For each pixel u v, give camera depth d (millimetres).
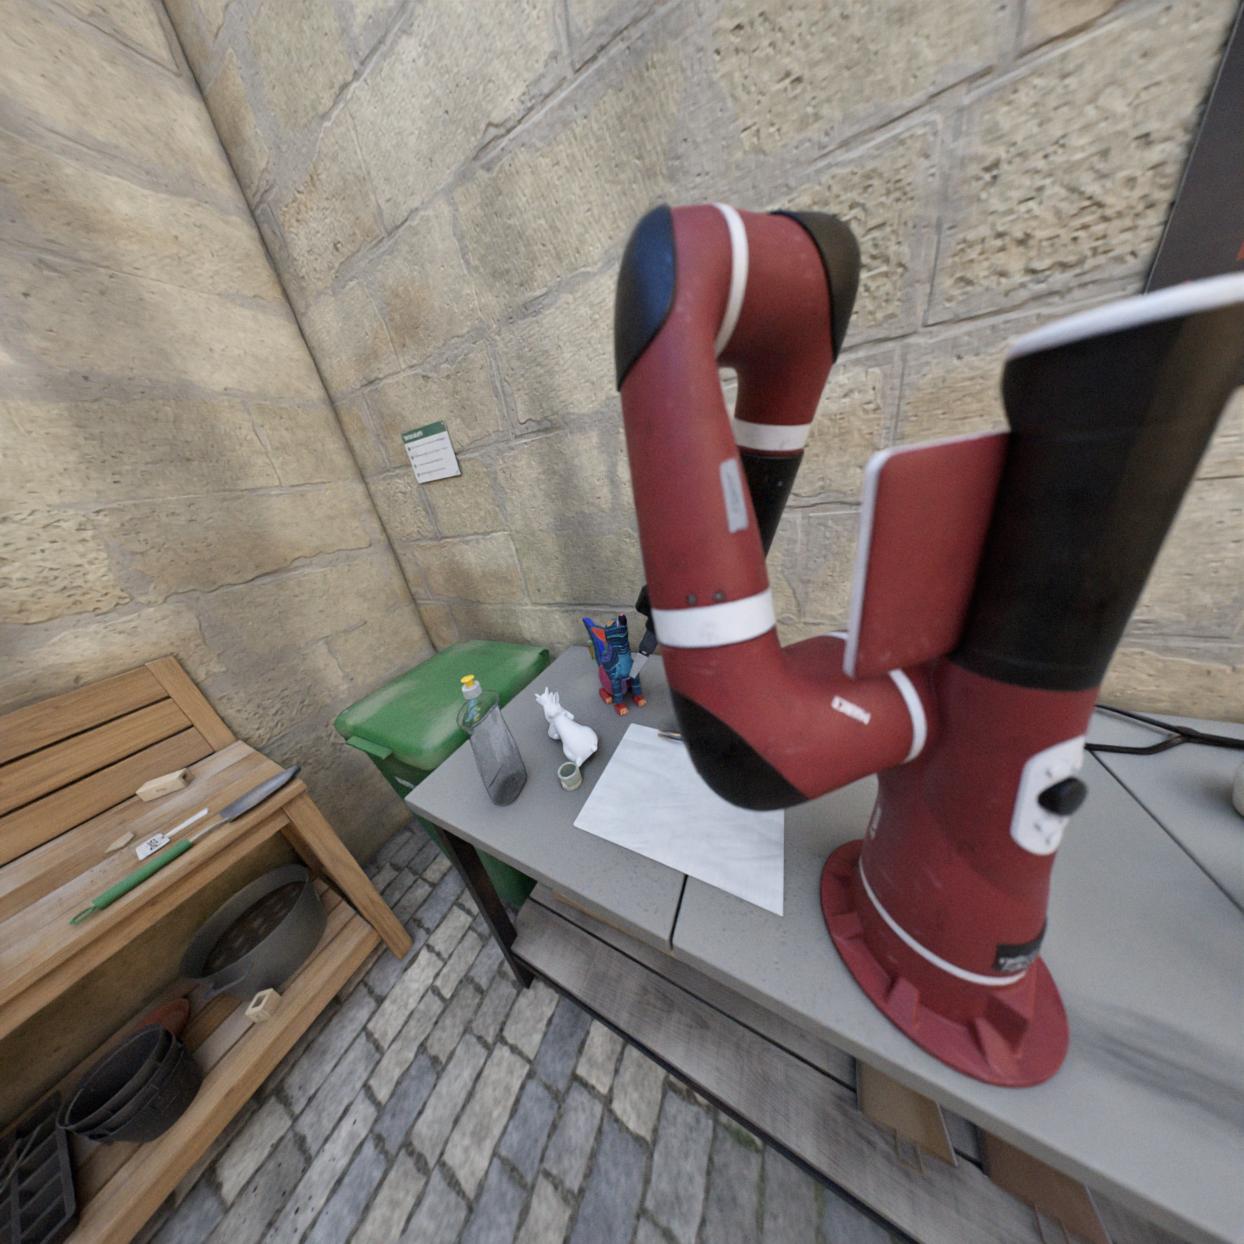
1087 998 335
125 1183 676
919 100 470
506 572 1230
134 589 910
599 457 892
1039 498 192
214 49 910
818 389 338
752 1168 700
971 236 496
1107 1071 298
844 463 668
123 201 876
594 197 675
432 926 1190
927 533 208
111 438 874
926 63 457
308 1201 742
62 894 669
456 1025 956
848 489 682
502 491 1085
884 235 531
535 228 742
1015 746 238
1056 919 389
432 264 878
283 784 849
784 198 562
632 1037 760
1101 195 440
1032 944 280
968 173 476
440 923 1196
